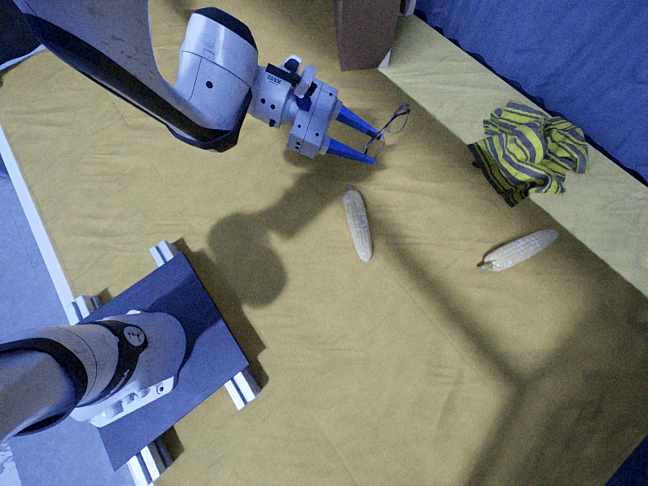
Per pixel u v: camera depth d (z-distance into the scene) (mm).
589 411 467
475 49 730
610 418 462
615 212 578
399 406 482
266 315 543
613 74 544
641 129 554
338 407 486
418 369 500
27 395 241
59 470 1161
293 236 594
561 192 584
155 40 813
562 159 601
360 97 708
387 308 536
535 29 592
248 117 704
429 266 559
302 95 400
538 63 637
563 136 614
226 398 499
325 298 548
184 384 468
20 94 767
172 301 514
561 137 616
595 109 589
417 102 694
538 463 447
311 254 579
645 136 553
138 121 716
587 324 511
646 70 493
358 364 507
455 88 703
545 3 551
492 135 653
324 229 596
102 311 514
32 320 1371
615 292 527
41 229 631
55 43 172
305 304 546
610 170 609
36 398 251
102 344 338
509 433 462
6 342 278
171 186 648
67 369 282
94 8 160
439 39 761
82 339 318
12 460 1181
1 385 223
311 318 537
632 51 504
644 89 516
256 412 489
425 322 525
